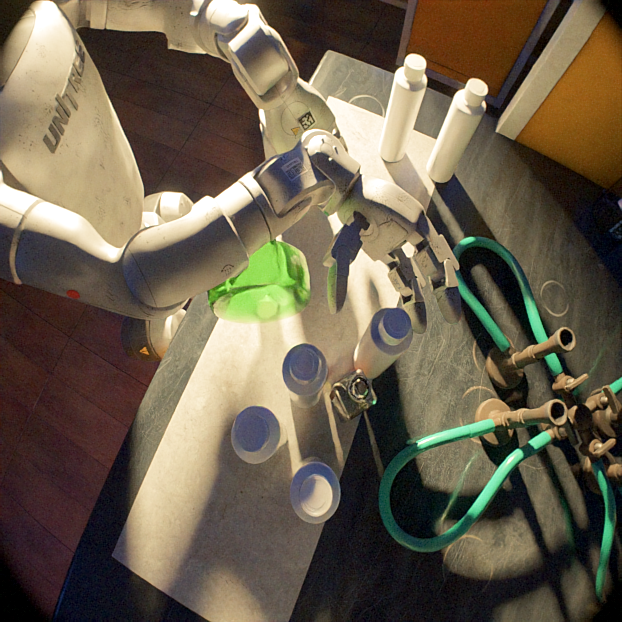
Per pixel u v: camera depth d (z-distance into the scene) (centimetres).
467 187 60.4
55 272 25.4
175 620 39.4
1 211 23.5
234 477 45.1
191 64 179.0
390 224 34.3
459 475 46.0
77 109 32.9
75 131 32.9
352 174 33.8
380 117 64.6
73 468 116.9
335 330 51.6
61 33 31.1
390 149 58.5
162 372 49.1
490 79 159.0
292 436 46.9
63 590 39.4
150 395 48.0
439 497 45.1
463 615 40.5
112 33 188.3
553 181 61.8
